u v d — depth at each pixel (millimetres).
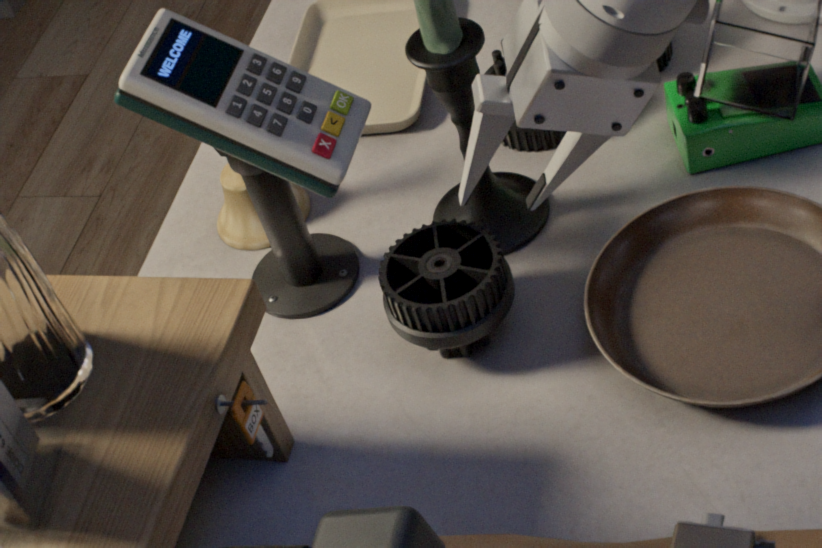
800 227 1027
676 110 1102
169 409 836
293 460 1002
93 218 2731
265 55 1008
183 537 976
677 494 908
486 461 963
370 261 1125
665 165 1123
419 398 1015
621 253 1043
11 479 797
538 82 769
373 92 1270
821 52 1175
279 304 1106
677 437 939
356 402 1026
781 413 932
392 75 1281
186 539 974
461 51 989
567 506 922
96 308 913
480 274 989
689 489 909
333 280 1111
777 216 1037
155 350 873
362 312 1088
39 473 824
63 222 2744
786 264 1014
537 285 1065
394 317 1008
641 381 942
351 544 660
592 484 929
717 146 1090
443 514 940
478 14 1323
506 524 923
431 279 993
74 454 828
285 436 997
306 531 956
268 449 877
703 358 973
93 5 3291
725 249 1038
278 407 985
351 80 1290
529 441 966
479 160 870
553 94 775
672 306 1012
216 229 1195
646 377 972
